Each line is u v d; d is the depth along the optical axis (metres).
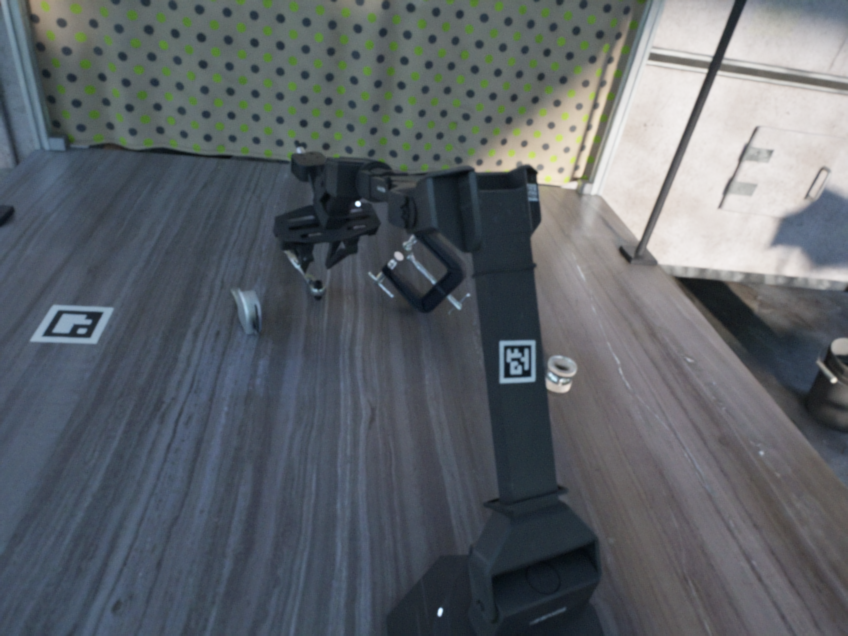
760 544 0.671
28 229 0.982
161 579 0.543
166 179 1.201
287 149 1.348
